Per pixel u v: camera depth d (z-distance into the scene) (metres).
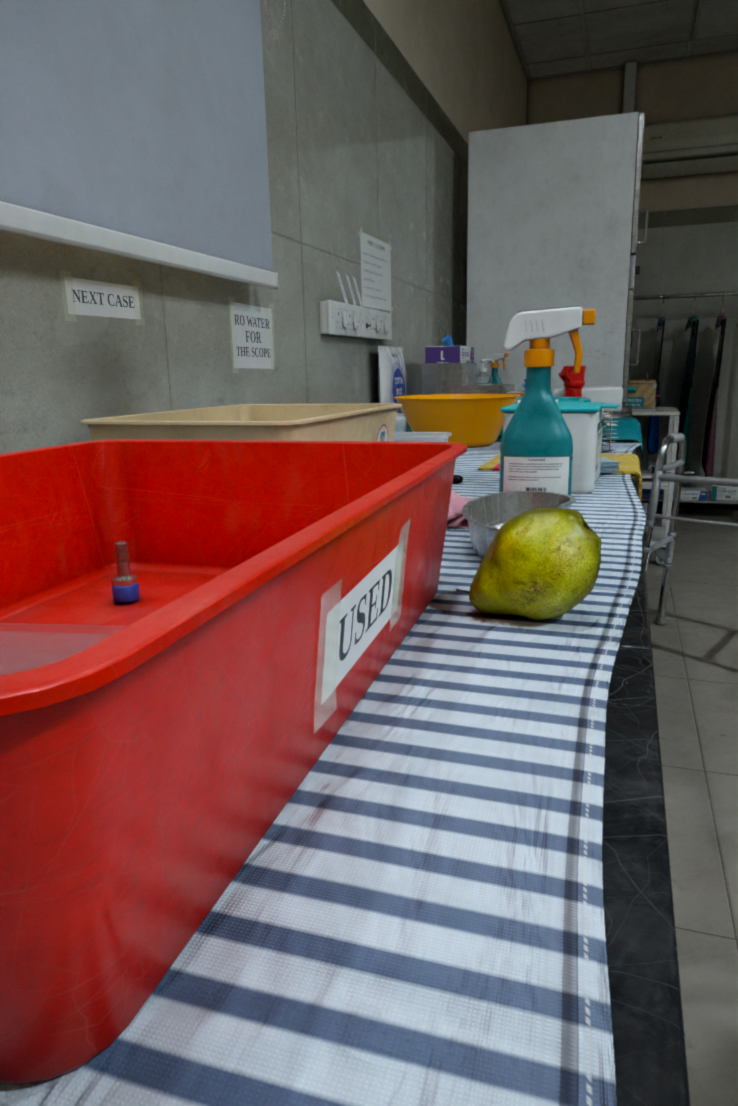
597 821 0.273
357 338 2.174
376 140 2.230
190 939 0.219
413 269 2.684
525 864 0.249
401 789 0.295
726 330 5.024
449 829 0.269
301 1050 0.183
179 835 0.195
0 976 0.157
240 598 0.192
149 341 1.233
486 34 3.684
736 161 4.659
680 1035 0.187
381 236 2.325
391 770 0.310
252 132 1.397
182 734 0.188
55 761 0.144
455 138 3.173
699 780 1.842
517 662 0.420
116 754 0.159
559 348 3.150
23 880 0.150
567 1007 0.194
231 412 1.237
